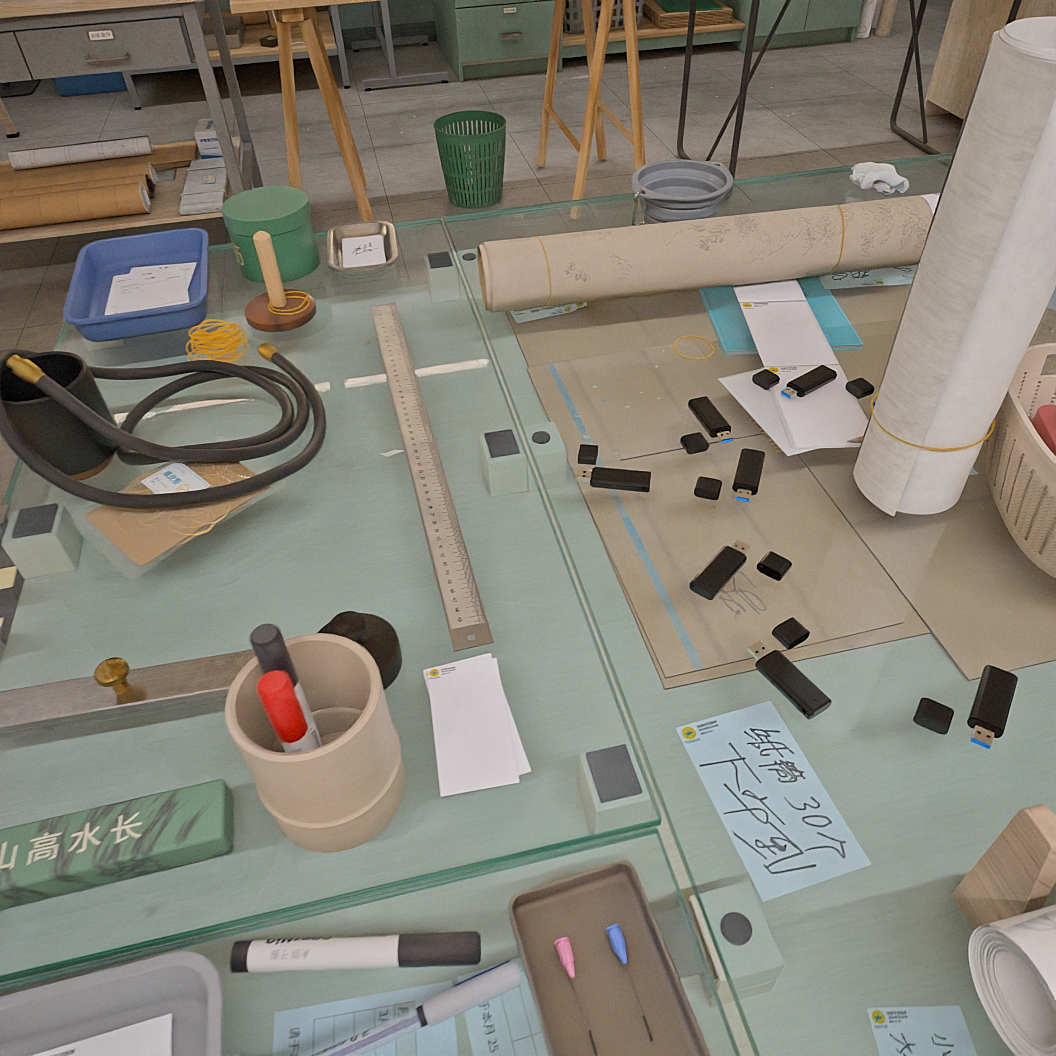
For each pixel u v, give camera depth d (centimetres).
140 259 105.5
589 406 90.6
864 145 343.8
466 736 55.1
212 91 238.1
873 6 445.3
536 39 412.7
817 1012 48.3
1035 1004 38.3
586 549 75.8
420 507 71.4
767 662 57.6
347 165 268.9
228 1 442.3
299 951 44.4
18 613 72.2
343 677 50.4
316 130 375.9
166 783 60.1
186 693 56.7
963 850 49.8
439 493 72.7
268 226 96.5
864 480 70.2
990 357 58.5
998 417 67.4
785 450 75.6
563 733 62.1
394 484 75.4
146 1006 43.4
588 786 54.1
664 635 67.7
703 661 65.7
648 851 55.4
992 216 51.1
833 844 55.3
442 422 90.2
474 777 52.9
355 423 90.5
